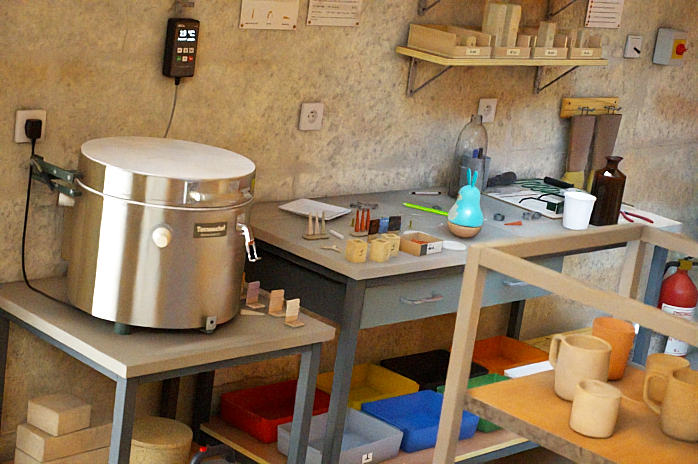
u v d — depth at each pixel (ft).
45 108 11.758
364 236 13.032
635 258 8.255
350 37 13.999
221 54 12.904
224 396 13.784
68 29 11.697
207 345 11.124
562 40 15.384
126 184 10.754
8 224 11.801
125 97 12.284
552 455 16.070
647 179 18.448
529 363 16.109
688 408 7.197
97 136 12.189
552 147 16.836
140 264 10.868
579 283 6.817
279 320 11.956
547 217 14.805
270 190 13.794
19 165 11.720
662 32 17.655
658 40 17.702
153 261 10.862
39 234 12.054
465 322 7.297
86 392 12.864
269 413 14.159
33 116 11.635
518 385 7.734
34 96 11.653
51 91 11.749
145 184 10.722
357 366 15.152
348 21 13.892
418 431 13.664
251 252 13.214
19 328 12.162
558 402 7.566
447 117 15.339
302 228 12.999
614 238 8.031
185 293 10.993
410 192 15.054
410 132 14.988
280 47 13.396
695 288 18.969
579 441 7.072
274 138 13.651
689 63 18.411
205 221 10.905
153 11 12.248
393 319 12.668
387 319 12.610
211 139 13.088
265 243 12.854
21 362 12.270
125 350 10.768
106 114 12.195
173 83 12.605
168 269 10.895
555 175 17.030
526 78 16.131
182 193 10.763
